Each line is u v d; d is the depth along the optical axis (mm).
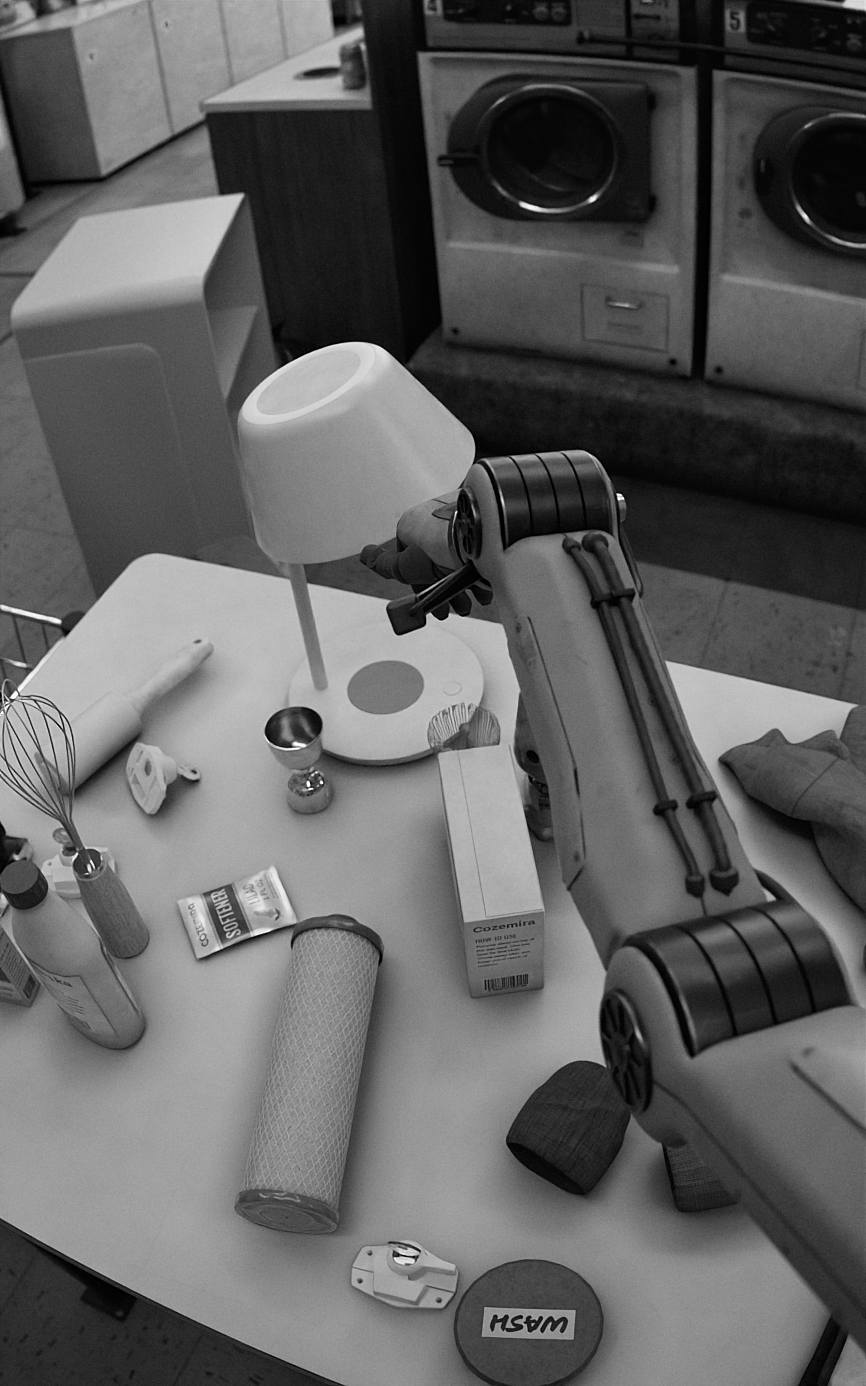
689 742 514
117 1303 1457
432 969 890
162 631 1216
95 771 1064
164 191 4885
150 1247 730
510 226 2589
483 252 2658
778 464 2595
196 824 1018
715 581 2504
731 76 2078
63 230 4672
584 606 527
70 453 2104
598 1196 737
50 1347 1404
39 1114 814
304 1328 681
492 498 558
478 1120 791
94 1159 784
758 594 2461
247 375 2551
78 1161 783
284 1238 733
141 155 5438
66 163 5123
